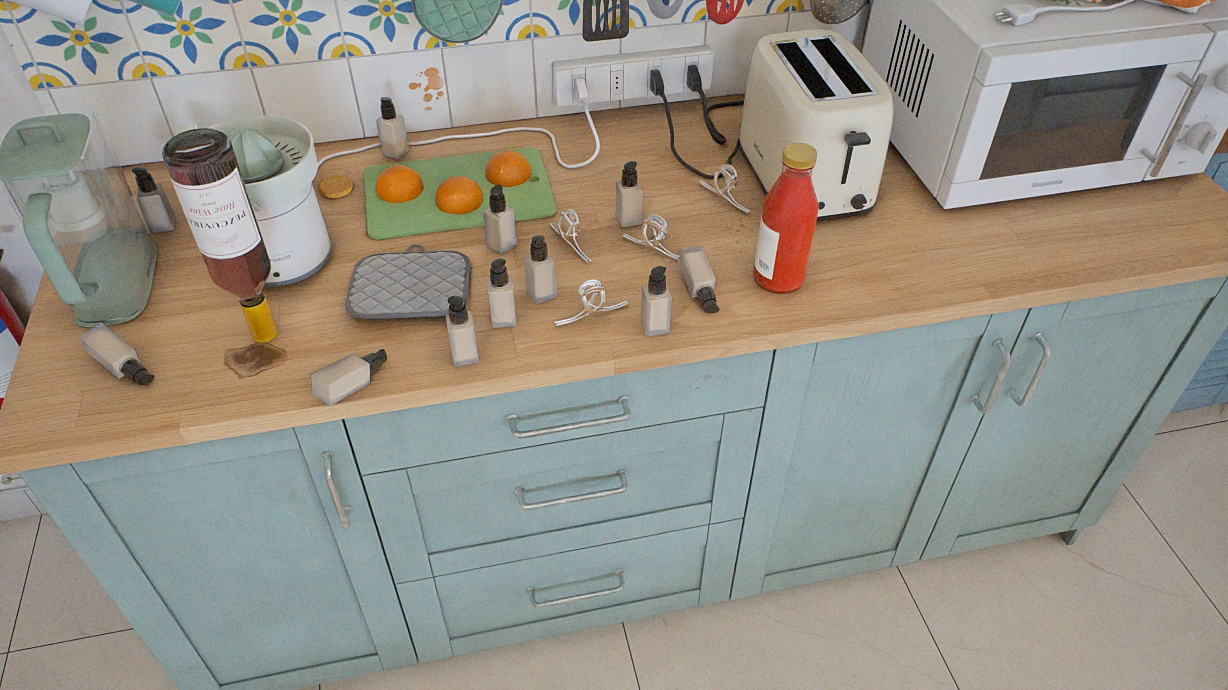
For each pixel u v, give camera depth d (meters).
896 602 1.927
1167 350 1.551
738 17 1.595
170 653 1.517
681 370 1.305
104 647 1.851
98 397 1.182
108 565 1.327
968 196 1.432
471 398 1.251
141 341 1.253
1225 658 1.843
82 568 1.976
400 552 1.462
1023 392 1.533
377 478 1.324
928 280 1.346
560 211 1.458
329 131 1.577
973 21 1.331
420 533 1.438
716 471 1.500
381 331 1.268
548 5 1.505
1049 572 1.977
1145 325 1.487
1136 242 1.409
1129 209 1.466
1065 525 1.909
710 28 1.600
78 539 1.275
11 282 1.657
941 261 1.376
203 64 1.449
